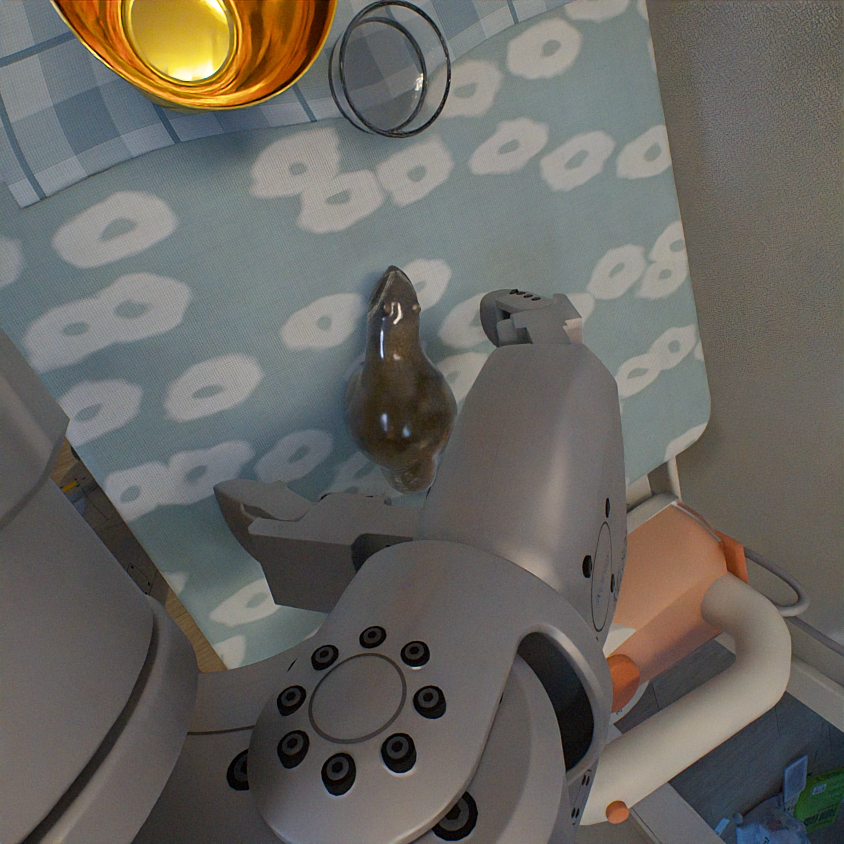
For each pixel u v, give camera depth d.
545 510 0.124
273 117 0.276
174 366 0.289
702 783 2.258
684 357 0.422
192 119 0.264
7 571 0.065
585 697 0.121
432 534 0.128
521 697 0.090
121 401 0.283
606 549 0.147
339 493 0.180
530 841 0.074
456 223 0.327
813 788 2.562
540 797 0.078
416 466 0.295
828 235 0.366
